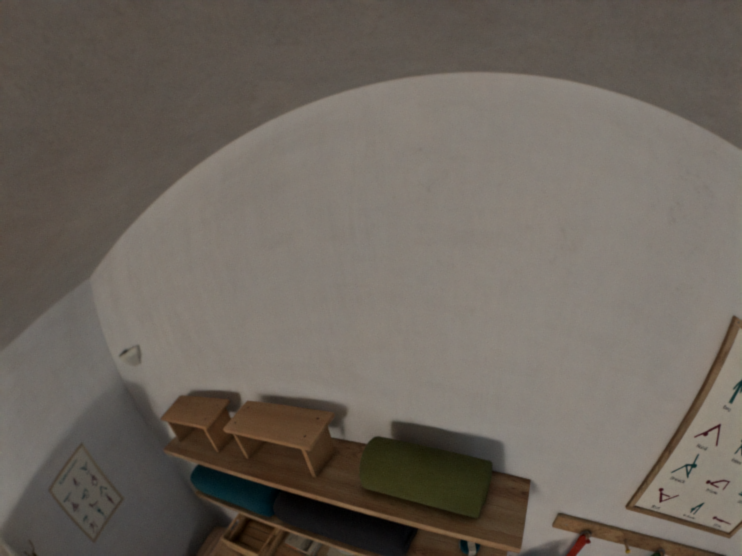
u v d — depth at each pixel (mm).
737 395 534
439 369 813
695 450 711
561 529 1162
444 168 389
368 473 898
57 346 541
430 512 934
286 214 509
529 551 1388
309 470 1044
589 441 841
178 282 691
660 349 563
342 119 266
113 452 1374
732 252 287
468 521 915
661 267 419
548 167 335
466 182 410
